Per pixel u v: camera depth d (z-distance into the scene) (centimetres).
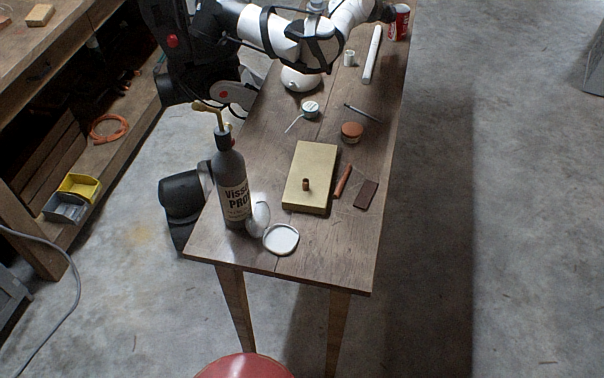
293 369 177.7
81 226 209.0
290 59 114.4
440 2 356.1
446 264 208.0
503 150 254.5
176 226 198.9
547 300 197.4
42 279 200.8
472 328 189.0
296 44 111.1
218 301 195.2
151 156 248.3
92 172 216.7
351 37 170.8
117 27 295.7
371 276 107.5
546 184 239.2
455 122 268.6
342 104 146.5
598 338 187.1
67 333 185.6
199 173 196.0
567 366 179.7
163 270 204.3
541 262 209.3
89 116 241.5
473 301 196.7
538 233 219.5
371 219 117.9
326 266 109.0
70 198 200.8
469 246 214.3
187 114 270.1
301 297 196.8
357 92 150.4
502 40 323.7
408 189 235.8
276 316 191.3
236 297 135.0
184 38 135.7
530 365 179.8
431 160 249.0
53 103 247.7
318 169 124.4
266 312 192.3
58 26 166.9
